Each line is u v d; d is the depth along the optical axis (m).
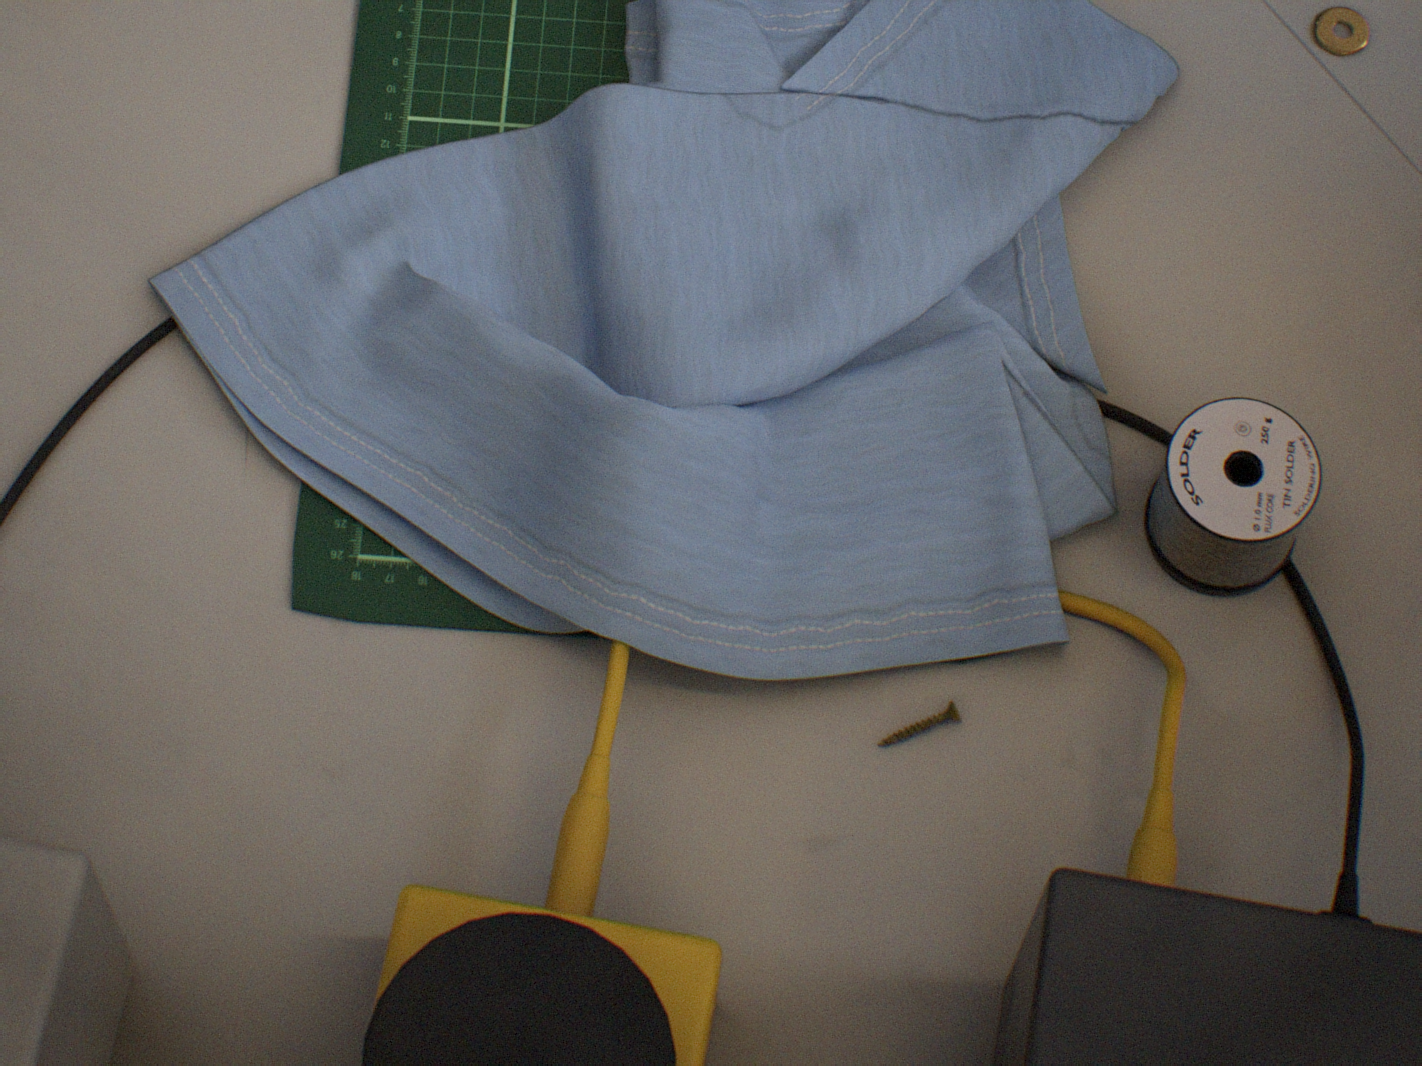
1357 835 1.035
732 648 1.068
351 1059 1.030
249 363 1.120
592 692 1.082
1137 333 1.140
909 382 1.108
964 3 1.185
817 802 1.068
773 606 1.077
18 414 1.117
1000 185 1.141
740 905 1.053
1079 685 1.087
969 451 1.102
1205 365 1.136
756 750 1.075
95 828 1.059
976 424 1.102
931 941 1.050
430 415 1.109
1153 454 1.121
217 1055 1.030
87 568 1.095
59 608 1.089
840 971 1.045
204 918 1.047
